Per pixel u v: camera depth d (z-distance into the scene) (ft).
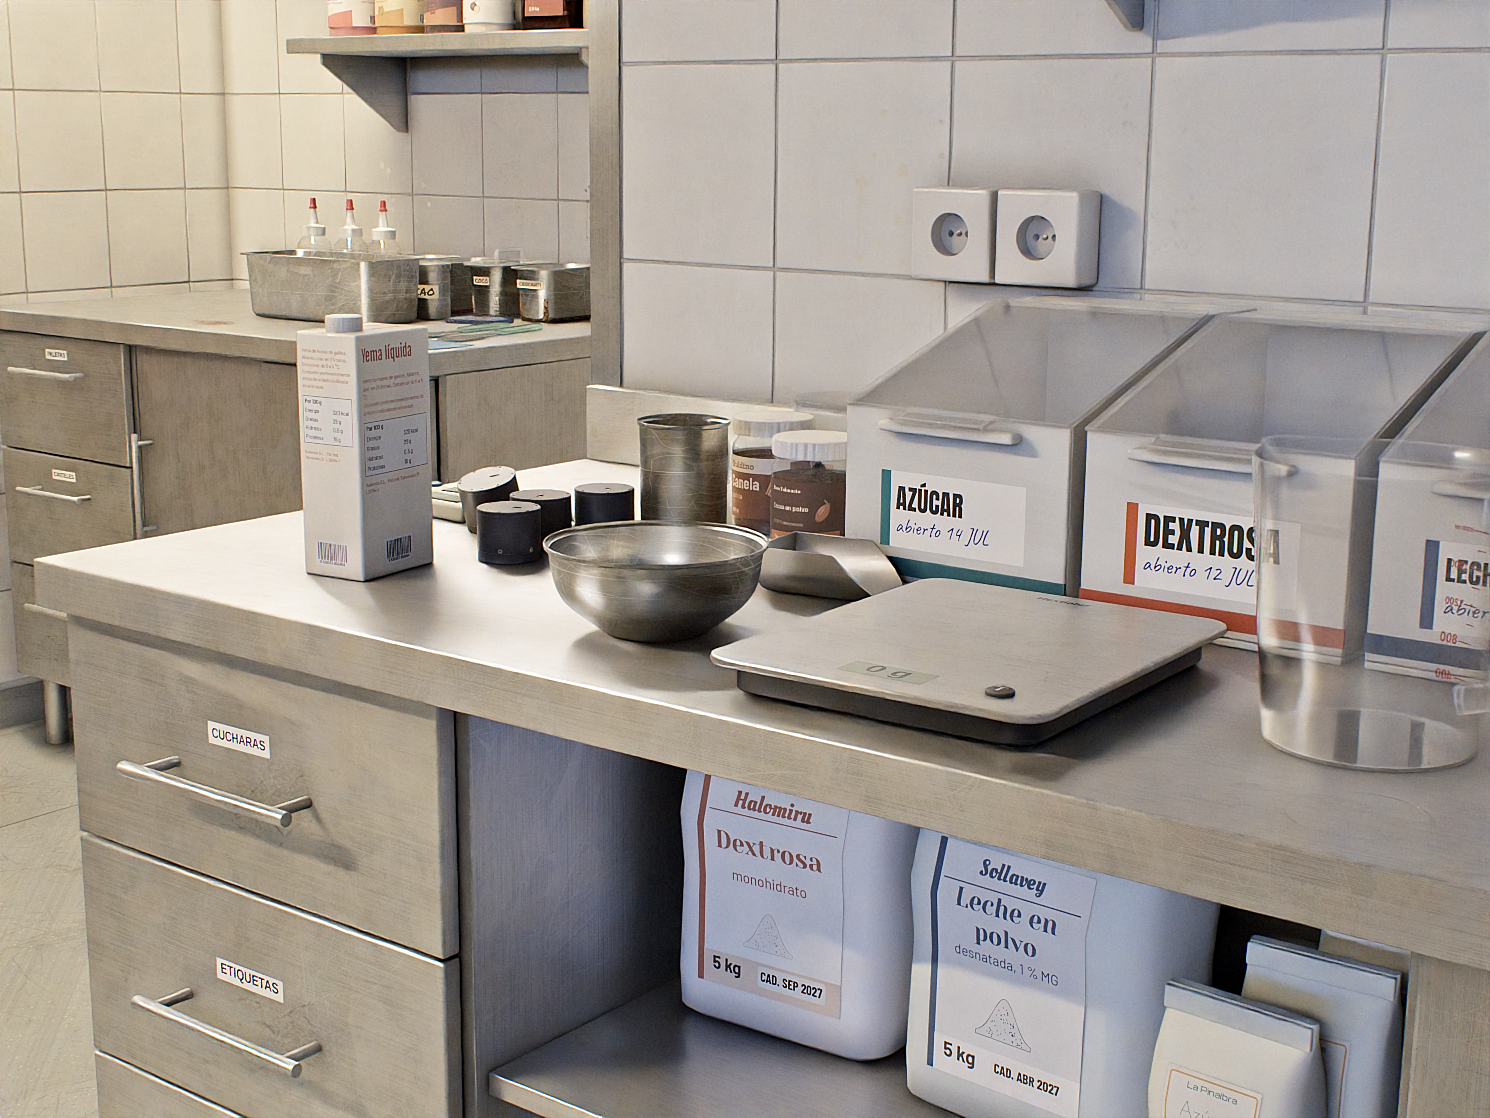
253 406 11.712
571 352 11.449
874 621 4.481
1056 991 4.471
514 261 12.849
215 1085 5.506
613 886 5.264
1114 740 3.931
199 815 5.350
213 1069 5.499
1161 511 4.693
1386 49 5.332
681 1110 4.783
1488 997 3.272
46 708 13.652
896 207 6.332
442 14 12.483
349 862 4.998
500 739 4.845
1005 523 4.970
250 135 14.555
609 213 7.046
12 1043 9.227
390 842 4.890
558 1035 5.167
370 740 4.874
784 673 4.071
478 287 12.479
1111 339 5.277
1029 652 4.225
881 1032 4.988
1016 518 4.948
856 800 3.894
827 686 4.016
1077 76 5.882
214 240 14.755
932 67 6.173
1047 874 4.464
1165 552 4.704
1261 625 3.899
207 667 5.224
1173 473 4.661
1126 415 4.906
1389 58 5.325
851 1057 5.017
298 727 5.035
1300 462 4.468
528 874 4.991
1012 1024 4.564
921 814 3.805
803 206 6.548
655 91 6.845
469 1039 4.929
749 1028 5.212
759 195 6.649
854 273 6.477
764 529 5.884
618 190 7.004
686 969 5.261
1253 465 3.837
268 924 5.242
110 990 5.748
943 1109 4.797
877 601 4.671
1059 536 4.882
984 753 3.842
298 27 14.062
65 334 12.472
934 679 4.011
